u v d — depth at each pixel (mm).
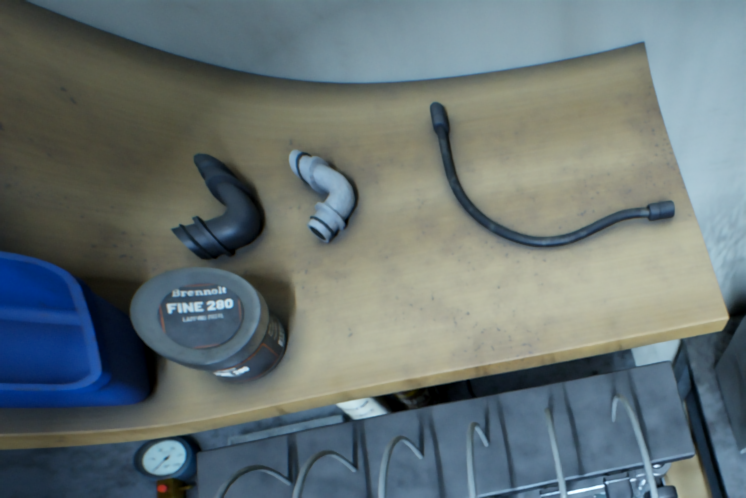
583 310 364
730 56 453
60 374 348
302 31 390
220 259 372
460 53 404
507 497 411
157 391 348
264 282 369
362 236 378
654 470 414
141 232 375
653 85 413
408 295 366
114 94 394
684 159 543
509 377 870
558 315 363
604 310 364
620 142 399
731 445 843
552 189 388
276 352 345
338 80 410
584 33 409
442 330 359
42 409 343
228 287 322
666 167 394
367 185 389
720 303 365
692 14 420
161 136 391
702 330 373
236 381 343
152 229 376
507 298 366
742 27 439
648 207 372
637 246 376
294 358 354
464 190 388
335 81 410
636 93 411
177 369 352
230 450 361
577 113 406
